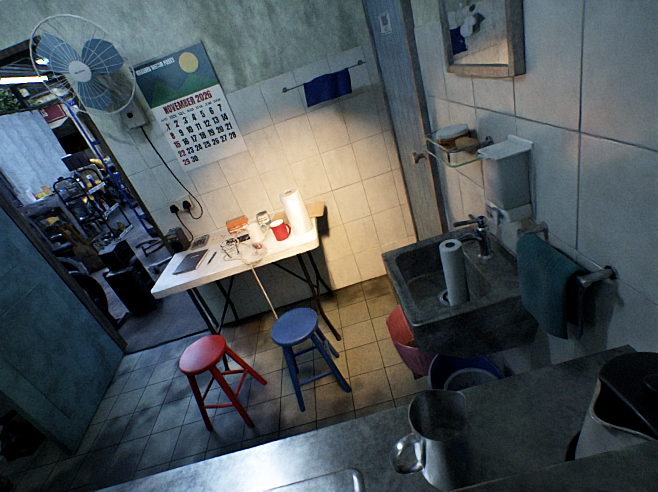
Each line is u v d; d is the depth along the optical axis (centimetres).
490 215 87.4
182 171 212.5
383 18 151.7
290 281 255.0
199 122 199.6
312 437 69.6
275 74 191.9
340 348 208.6
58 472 195.8
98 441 206.2
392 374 181.3
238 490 65.2
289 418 178.2
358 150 214.2
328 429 69.9
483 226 105.1
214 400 204.9
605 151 56.4
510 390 65.1
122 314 337.4
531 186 80.3
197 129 201.3
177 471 72.6
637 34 45.1
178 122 198.8
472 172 113.0
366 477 60.1
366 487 58.7
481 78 88.1
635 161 51.5
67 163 552.7
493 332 99.3
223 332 259.9
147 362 257.9
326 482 61.1
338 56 189.8
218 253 200.7
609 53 50.0
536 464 54.0
